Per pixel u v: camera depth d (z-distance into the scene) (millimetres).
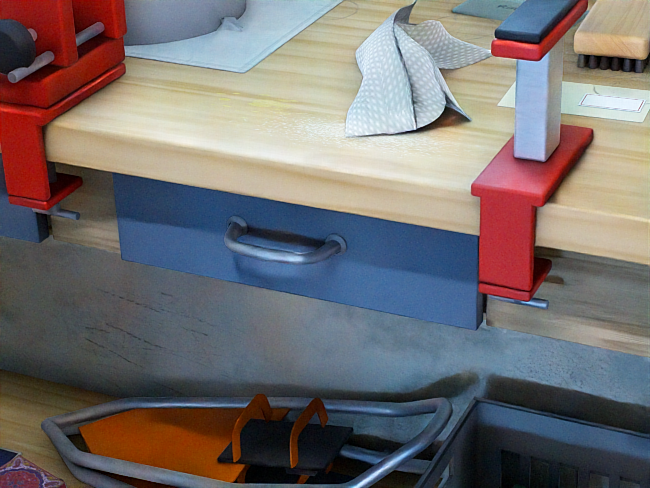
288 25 1532
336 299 1349
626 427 1818
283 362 1999
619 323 1255
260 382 2035
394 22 1449
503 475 1920
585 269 1246
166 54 1466
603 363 1786
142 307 2063
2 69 1294
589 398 1818
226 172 1263
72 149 1325
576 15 1167
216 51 1469
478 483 1847
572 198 1150
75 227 1471
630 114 1294
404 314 1324
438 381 1903
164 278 2027
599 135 1257
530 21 1115
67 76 1337
